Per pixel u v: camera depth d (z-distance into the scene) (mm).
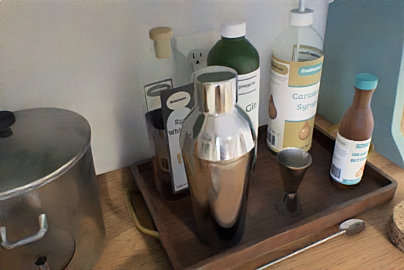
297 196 465
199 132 341
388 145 571
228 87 325
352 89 614
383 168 561
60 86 497
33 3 435
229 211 390
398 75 521
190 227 465
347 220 472
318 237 450
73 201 359
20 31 444
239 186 373
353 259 419
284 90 506
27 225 331
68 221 362
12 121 347
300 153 454
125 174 582
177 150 459
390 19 509
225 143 337
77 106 521
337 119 669
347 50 601
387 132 566
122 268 425
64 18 457
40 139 350
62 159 333
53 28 458
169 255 401
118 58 512
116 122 561
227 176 356
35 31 451
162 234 429
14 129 367
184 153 361
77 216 371
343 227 458
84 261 407
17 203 313
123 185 558
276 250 436
